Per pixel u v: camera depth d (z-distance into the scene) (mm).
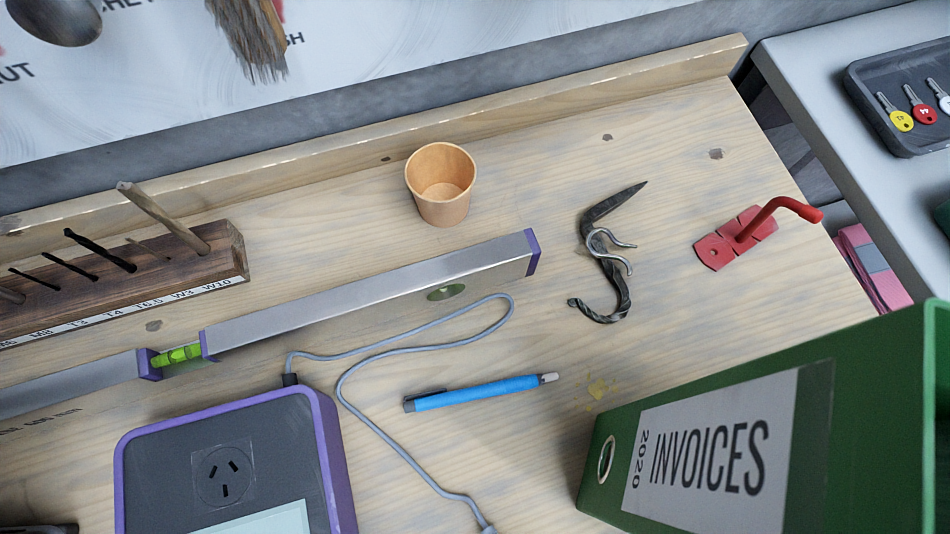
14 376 422
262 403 360
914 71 524
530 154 509
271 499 338
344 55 348
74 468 396
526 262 422
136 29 286
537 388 424
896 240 459
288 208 483
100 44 287
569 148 512
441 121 468
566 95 491
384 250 468
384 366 429
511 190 493
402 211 483
